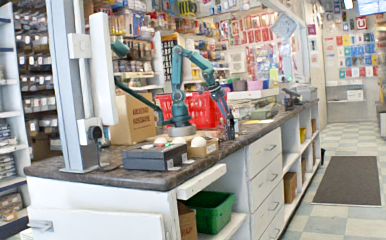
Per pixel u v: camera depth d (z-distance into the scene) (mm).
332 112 7306
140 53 4331
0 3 2734
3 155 2843
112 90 1136
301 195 2726
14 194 2809
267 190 1781
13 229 2610
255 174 1605
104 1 3680
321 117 6378
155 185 938
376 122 6742
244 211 1564
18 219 2637
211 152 1216
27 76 2963
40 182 1231
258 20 7646
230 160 1562
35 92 3175
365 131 5847
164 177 947
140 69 4374
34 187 1259
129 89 1430
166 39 5027
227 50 6835
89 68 1159
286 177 2582
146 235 902
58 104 1124
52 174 1181
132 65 4175
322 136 5838
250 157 1545
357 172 3452
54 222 1003
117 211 1034
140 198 975
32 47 2984
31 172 1253
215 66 6323
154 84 4757
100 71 1133
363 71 6764
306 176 3185
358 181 3155
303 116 3253
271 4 3497
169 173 988
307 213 2573
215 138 1389
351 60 6927
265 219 1743
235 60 8320
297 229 2313
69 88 1082
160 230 886
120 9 4164
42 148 3232
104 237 949
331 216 2450
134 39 4218
